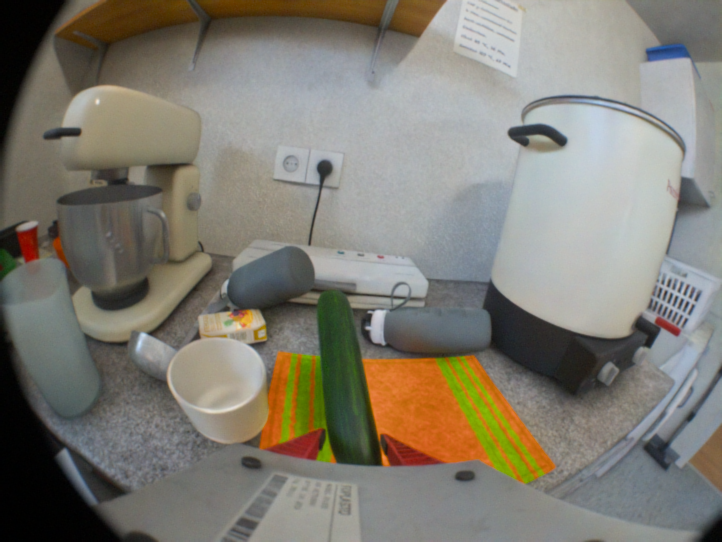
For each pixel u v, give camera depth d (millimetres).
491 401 296
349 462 127
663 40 706
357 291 469
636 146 244
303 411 229
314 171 565
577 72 673
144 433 100
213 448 137
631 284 276
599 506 479
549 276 338
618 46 687
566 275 319
